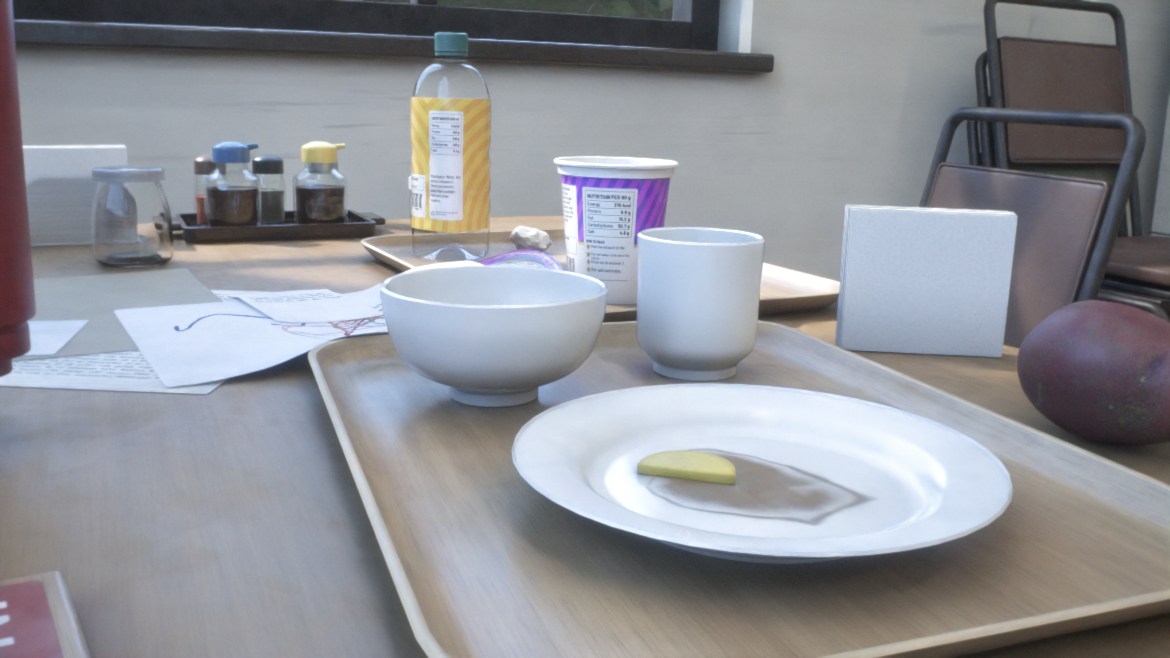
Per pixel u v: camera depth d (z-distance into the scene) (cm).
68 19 137.0
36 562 34.9
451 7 158.4
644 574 34.7
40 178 100.7
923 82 186.9
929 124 189.5
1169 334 47.3
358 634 31.1
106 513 39.2
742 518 37.6
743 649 30.1
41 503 39.8
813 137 179.2
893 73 183.7
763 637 30.8
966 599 33.5
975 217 65.8
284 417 51.3
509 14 162.4
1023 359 51.0
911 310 67.4
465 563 35.1
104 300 76.5
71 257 95.8
